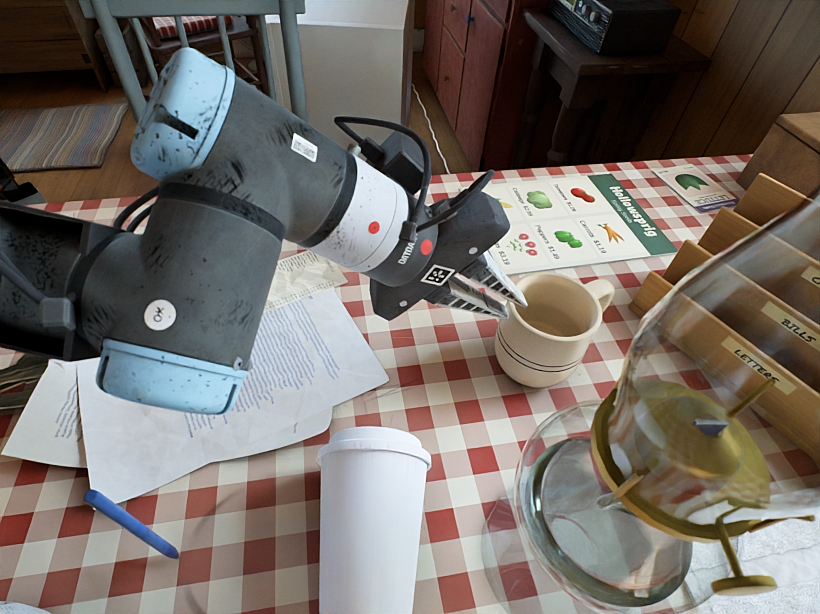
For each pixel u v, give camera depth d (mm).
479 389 472
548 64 1371
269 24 1106
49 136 2167
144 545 369
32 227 214
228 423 437
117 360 191
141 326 192
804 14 945
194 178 205
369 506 318
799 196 462
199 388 197
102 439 417
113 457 409
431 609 346
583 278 582
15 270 192
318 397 458
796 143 633
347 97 1231
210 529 378
